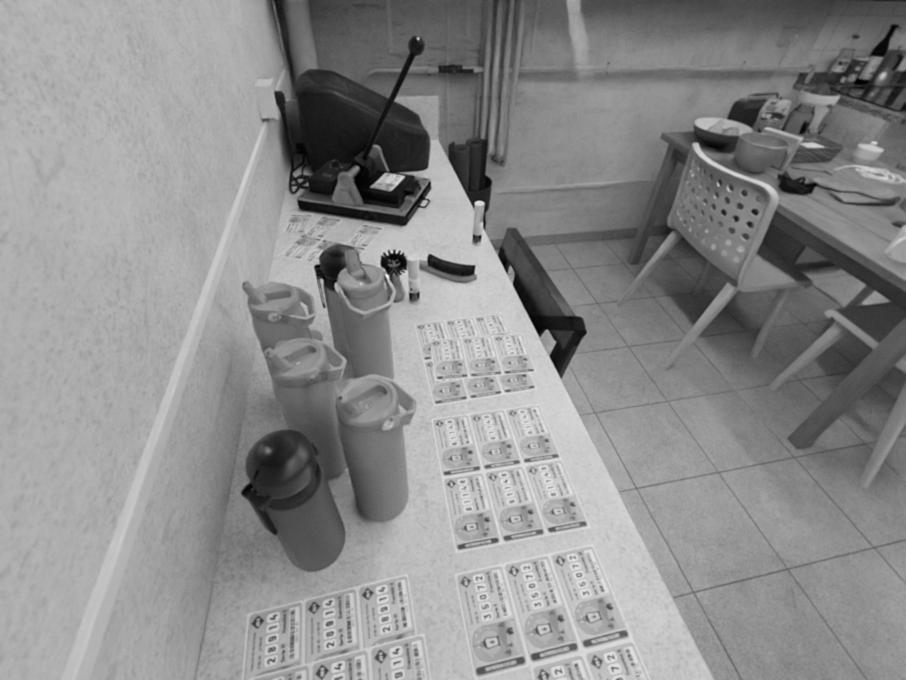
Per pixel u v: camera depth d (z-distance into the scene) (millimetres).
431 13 1805
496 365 831
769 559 1357
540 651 499
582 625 519
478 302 976
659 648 505
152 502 431
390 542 584
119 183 438
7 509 270
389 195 1221
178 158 589
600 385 1870
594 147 2356
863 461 1631
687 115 2343
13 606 267
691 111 2332
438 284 1022
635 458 1609
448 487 645
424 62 1920
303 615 518
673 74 2180
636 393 1843
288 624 511
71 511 323
